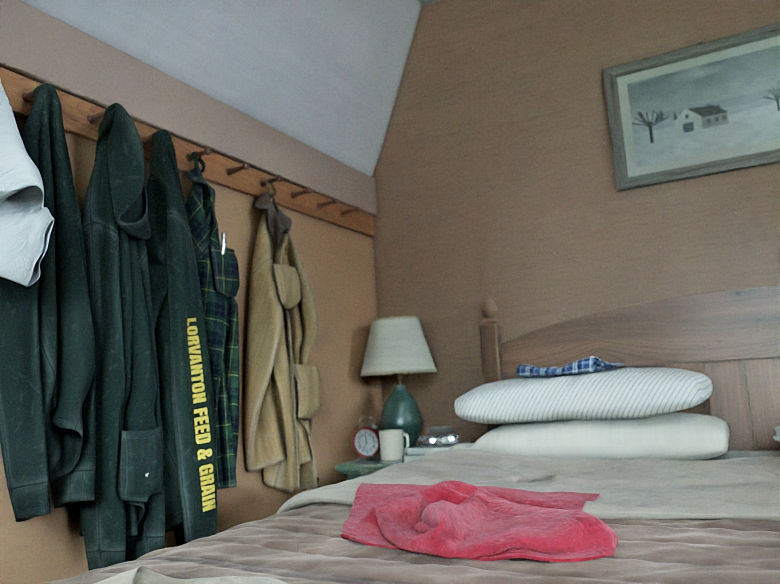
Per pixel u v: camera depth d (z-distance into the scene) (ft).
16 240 3.783
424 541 2.683
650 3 7.589
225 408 5.498
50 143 4.481
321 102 7.725
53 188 4.454
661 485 3.969
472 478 4.647
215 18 6.026
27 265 3.721
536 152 8.047
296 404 6.621
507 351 7.528
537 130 8.069
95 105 5.160
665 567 2.441
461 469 4.979
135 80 5.505
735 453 6.155
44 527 4.449
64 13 4.979
